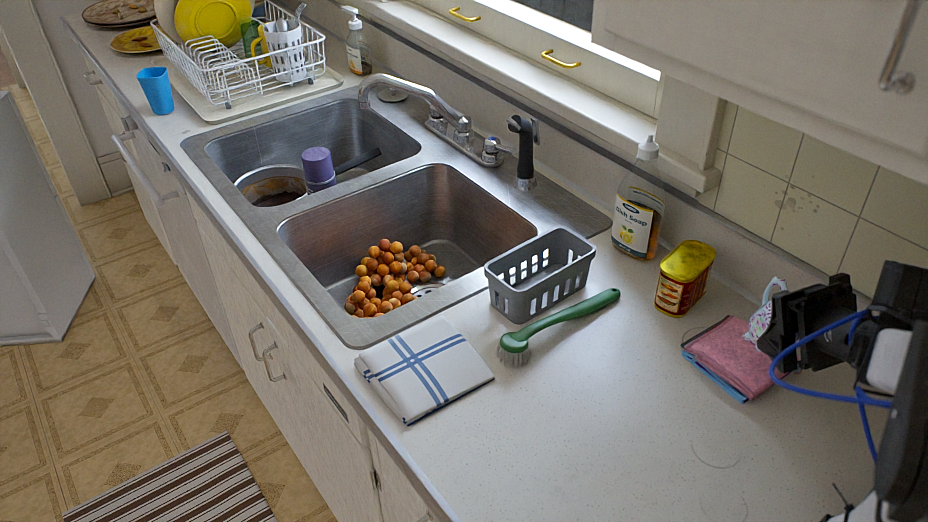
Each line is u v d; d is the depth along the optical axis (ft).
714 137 3.530
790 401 3.185
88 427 6.975
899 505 1.505
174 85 5.987
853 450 2.973
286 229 4.437
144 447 6.767
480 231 4.828
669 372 3.340
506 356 3.358
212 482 6.413
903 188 2.889
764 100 2.121
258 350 5.586
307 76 6.054
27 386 7.421
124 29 7.109
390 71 6.105
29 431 6.956
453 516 2.782
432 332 3.516
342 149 5.933
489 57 4.840
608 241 4.149
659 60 2.394
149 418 7.042
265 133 5.461
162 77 5.395
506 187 4.610
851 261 3.214
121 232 9.554
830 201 3.184
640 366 3.375
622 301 3.738
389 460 3.507
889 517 1.561
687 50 2.233
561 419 3.142
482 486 2.887
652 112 4.071
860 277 3.208
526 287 3.827
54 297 7.819
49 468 6.610
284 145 5.603
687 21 2.191
